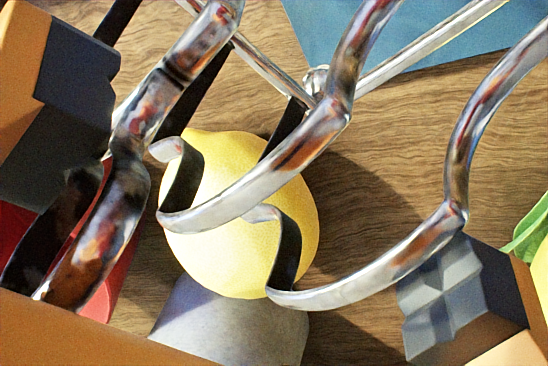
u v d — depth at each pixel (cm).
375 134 32.7
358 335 40.1
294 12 29.1
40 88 9.1
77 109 9.3
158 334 36.5
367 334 39.9
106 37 18.3
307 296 14.6
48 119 9.2
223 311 36.4
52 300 9.5
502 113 30.6
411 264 13.5
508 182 32.4
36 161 9.7
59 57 9.6
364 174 34.0
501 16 27.2
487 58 29.5
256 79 32.6
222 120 34.3
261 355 35.6
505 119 30.8
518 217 33.3
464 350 13.1
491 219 33.8
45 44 9.6
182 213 13.8
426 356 13.2
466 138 14.2
